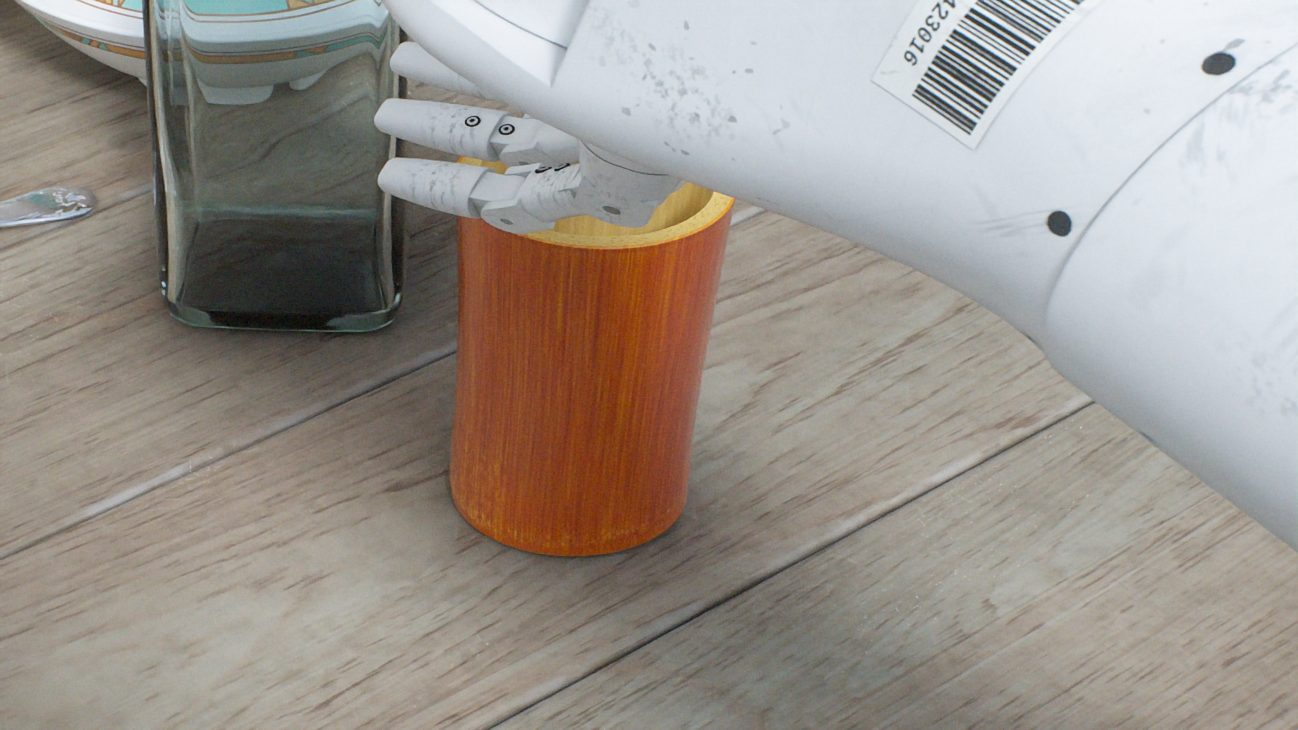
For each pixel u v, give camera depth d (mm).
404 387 952
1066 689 850
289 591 873
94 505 902
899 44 399
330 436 931
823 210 425
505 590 876
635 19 429
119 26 1013
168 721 829
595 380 833
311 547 889
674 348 834
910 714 840
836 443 936
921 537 901
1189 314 373
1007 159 392
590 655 855
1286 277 364
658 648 858
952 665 856
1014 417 949
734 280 1004
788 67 414
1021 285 398
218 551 886
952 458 931
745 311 990
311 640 857
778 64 415
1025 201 391
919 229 411
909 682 850
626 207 667
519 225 703
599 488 866
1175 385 379
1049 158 387
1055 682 852
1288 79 371
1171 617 876
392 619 865
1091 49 384
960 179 399
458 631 861
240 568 880
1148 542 902
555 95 446
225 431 931
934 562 892
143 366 956
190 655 850
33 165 1046
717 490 915
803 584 882
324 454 924
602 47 435
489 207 700
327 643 856
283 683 842
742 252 1017
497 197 701
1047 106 386
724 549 894
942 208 404
